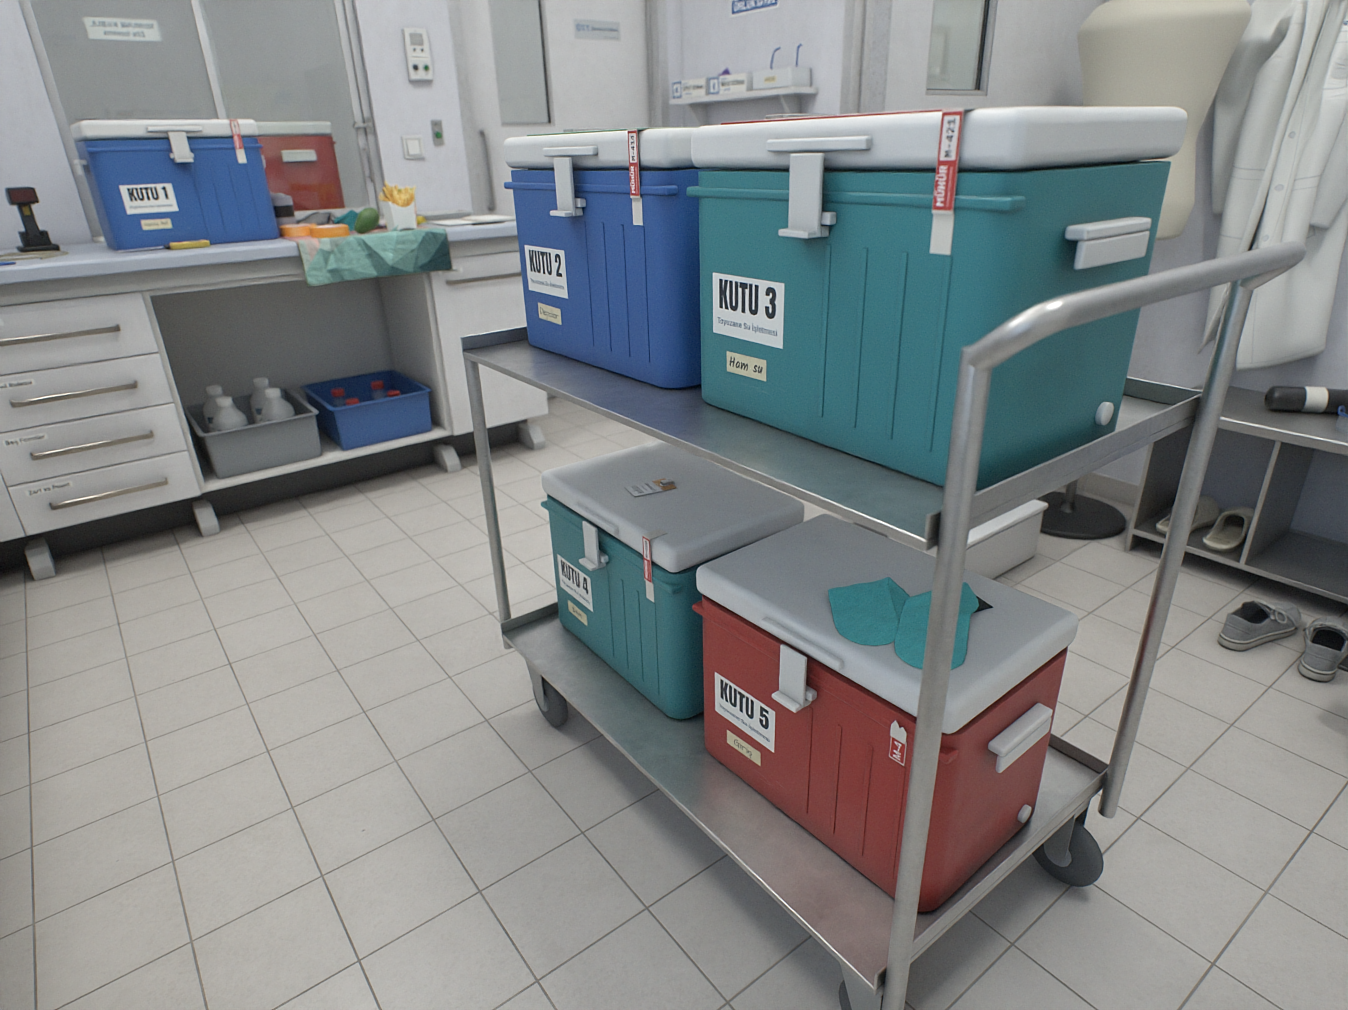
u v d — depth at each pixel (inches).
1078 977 45.98
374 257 101.79
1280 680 70.10
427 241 105.19
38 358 85.88
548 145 48.22
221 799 60.77
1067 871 50.87
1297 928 48.38
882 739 39.11
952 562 27.68
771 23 128.52
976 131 26.73
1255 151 79.68
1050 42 86.33
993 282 28.06
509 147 51.86
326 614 84.92
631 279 45.34
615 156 43.38
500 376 119.34
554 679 60.27
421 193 126.96
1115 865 52.92
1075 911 49.88
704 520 53.27
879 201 30.49
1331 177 75.17
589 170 46.03
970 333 29.00
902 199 29.65
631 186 42.79
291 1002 45.99
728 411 41.88
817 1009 44.73
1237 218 82.47
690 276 43.53
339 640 80.28
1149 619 43.50
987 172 27.30
